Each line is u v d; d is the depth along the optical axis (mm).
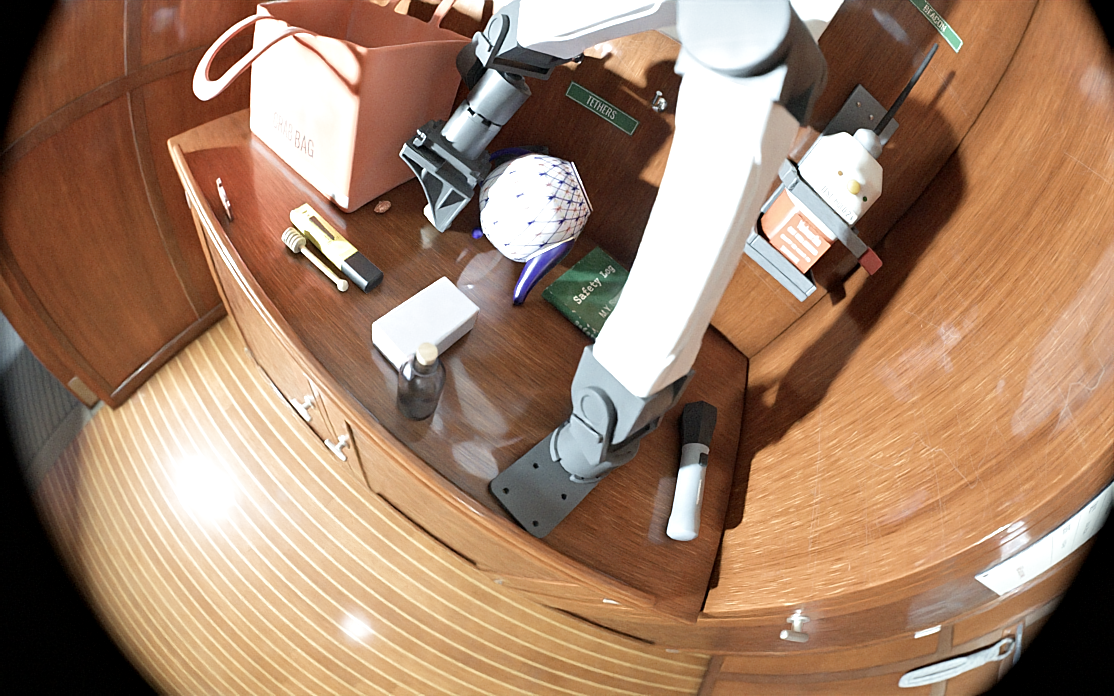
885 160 344
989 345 154
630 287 236
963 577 95
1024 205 143
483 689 544
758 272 511
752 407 486
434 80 412
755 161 163
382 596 655
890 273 345
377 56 288
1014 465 80
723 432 449
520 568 450
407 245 428
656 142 485
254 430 772
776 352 522
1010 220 161
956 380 177
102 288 358
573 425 276
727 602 244
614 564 274
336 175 384
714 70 150
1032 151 131
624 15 213
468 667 589
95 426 330
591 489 314
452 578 790
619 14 212
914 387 224
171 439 555
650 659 758
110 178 304
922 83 265
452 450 294
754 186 175
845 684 308
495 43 296
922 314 258
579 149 539
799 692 396
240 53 508
